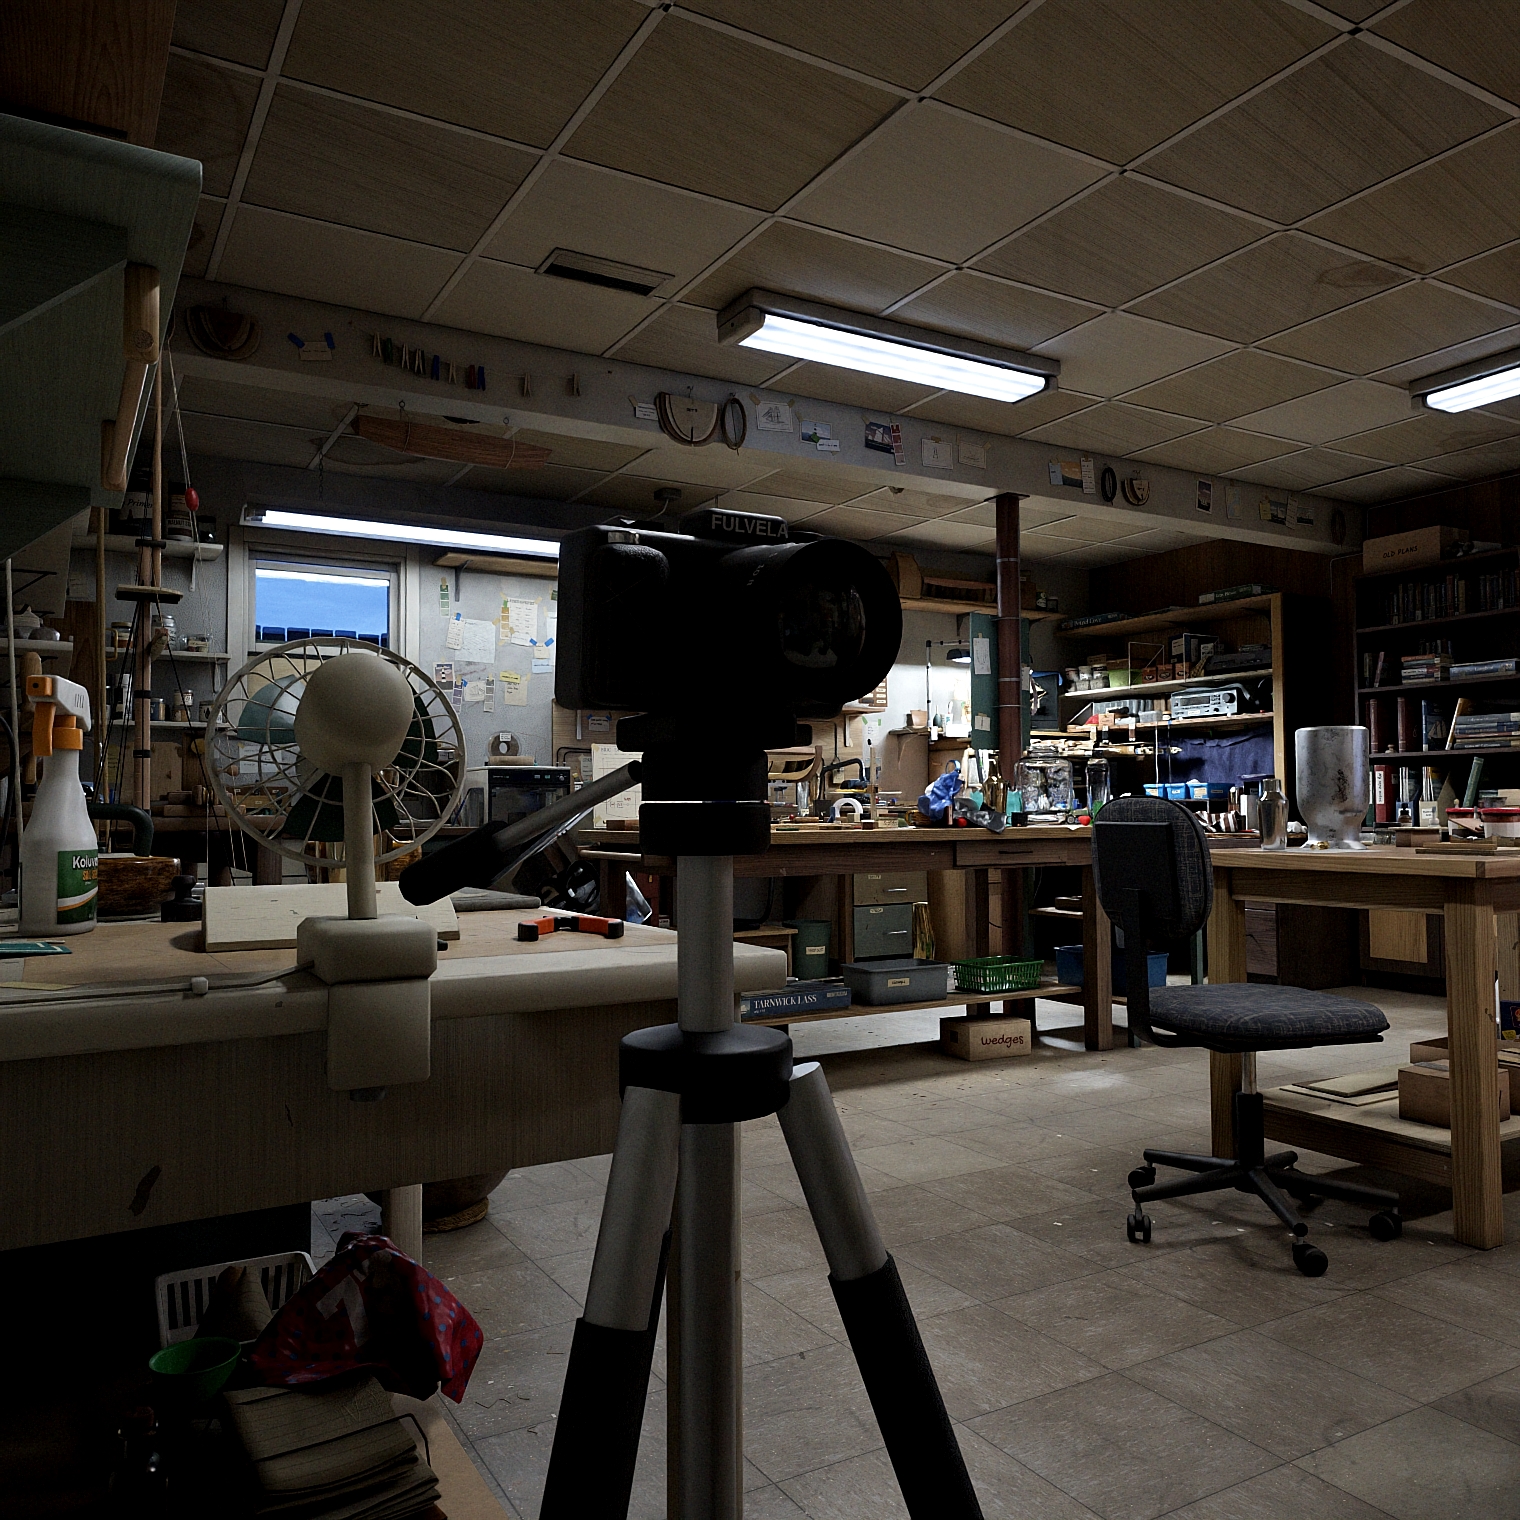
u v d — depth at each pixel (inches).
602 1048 34.60
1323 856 104.38
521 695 234.86
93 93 72.86
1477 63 100.58
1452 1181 96.55
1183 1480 62.40
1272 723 258.49
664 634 17.35
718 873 18.70
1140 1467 63.64
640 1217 16.83
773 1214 103.60
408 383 150.41
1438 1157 98.02
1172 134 110.68
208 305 139.29
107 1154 28.37
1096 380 174.05
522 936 39.37
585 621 17.19
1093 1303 84.65
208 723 32.70
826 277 139.83
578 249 132.44
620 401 164.71
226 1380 48.42
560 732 237.46
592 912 172.84
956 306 148.12
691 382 170.27
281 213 124.02
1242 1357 76.27
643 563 17.08
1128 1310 83.45
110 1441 50.30
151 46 68.43
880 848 155.06
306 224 126.58
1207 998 100.19
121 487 47.70
